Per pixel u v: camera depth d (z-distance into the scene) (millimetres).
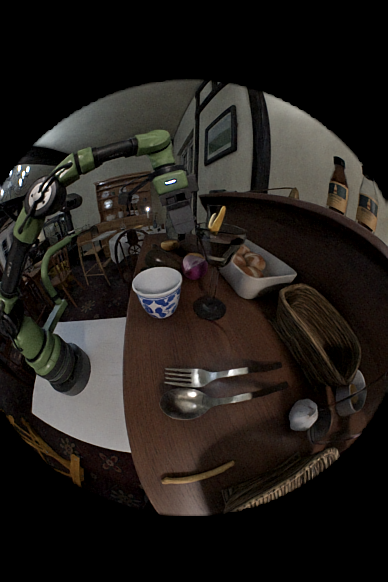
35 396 127
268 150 202
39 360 131
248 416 115
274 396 130
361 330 97
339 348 137
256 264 356
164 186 150
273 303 284
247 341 209
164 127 882
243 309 269
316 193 158
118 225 2287
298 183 195
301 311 244
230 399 122
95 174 1538
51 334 199
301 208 148
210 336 219
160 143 100
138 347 197
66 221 273
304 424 64
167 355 190
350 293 132
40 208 62
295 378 144
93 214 2212
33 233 76
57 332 359
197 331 227
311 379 129
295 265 290
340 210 80
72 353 247
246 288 265
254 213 398
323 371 99
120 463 283
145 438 92
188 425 112
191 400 137
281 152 168
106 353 338
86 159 66
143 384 152
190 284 333
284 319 188
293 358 173
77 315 1324
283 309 185
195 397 140
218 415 122
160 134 90
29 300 571
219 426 109
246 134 224
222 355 191
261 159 259
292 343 175
